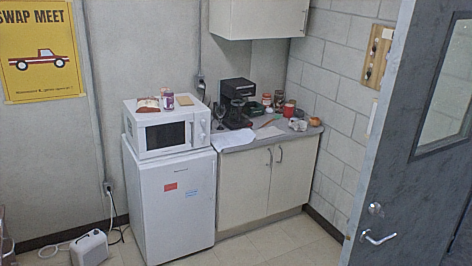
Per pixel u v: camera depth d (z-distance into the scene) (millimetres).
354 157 2449
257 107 2706
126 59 2282
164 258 2391
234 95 2353
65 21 2020
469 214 3162
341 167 2581
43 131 2212
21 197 2312
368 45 2166
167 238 2331
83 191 2510
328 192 2755
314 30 2588
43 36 1997
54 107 2186
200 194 2316
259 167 2495
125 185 2658
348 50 2336
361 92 2299
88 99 2267
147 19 2245
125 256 2496
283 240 2731
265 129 2492
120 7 2138
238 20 2192
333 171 2664
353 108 2382
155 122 2025
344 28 2334
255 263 2503
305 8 2401
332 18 2413
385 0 2031
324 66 2559
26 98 2083
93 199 2575
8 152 2161
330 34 2454
